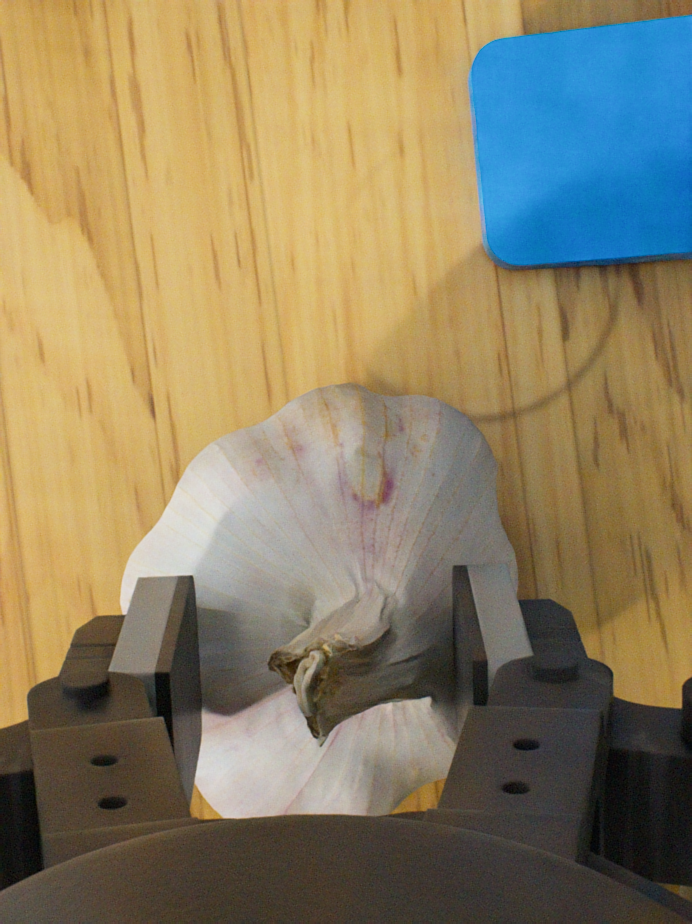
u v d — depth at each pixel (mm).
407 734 244
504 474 287
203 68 287
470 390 287
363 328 287
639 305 288
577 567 287
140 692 195
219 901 98
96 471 285
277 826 106
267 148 287
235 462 248
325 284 287
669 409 288
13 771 190
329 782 247
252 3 287
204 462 252
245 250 286
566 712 173
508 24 289
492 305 288
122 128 286
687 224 280
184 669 222
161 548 250
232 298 286
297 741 244
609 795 191
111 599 285
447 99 288
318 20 288
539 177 281
